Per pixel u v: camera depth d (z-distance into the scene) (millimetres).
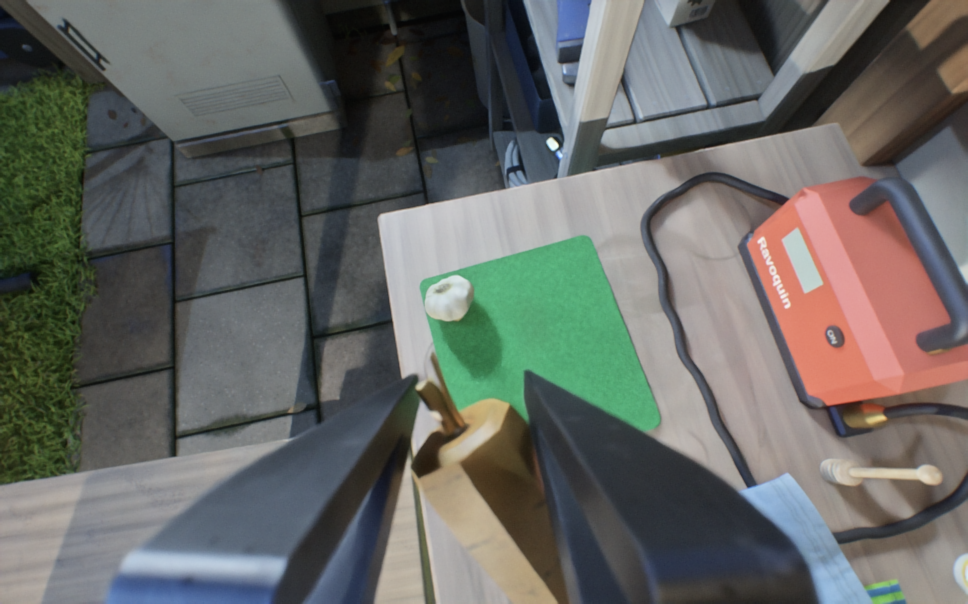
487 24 1108
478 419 122
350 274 1452
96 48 1187
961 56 398
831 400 410
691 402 448
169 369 1386
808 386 422
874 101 484
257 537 62
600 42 452
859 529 405
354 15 1664
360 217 1509
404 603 498
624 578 64
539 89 1020
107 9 1106
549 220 510
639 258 493
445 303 442
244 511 67
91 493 543
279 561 58
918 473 329
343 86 1666
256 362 1382
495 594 407
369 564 93
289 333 1404
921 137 478
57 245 1502
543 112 974
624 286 485
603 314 474
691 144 653
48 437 1341
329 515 71
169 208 1546
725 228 500
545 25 692
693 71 659
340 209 1523
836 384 387
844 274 365
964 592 395
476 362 464
